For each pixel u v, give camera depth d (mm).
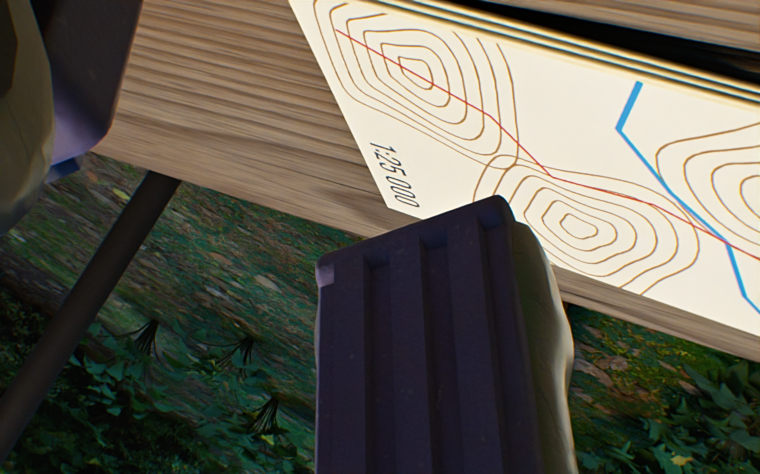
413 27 270
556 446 74
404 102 303
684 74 241
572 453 76
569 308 2475
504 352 77
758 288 298
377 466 76
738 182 260
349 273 87
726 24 225
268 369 4387
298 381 4330
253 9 312
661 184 277
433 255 85
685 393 2575
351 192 388
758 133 241
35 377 1608
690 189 272
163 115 411
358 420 78
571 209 310
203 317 4169
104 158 3141
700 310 325
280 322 3721
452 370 78
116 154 473
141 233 1698
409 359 79
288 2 299
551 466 73
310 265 3077
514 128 287
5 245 4763
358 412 78
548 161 294
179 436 6519
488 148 303
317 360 84
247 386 4033
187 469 6385
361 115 322
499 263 82
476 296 80
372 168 349
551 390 77
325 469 77
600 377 2743
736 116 239
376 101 311
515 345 77
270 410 4703
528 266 83
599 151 277
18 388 1600
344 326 84
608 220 305
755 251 282
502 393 75
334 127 351
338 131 352
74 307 1643
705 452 2466
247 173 420
